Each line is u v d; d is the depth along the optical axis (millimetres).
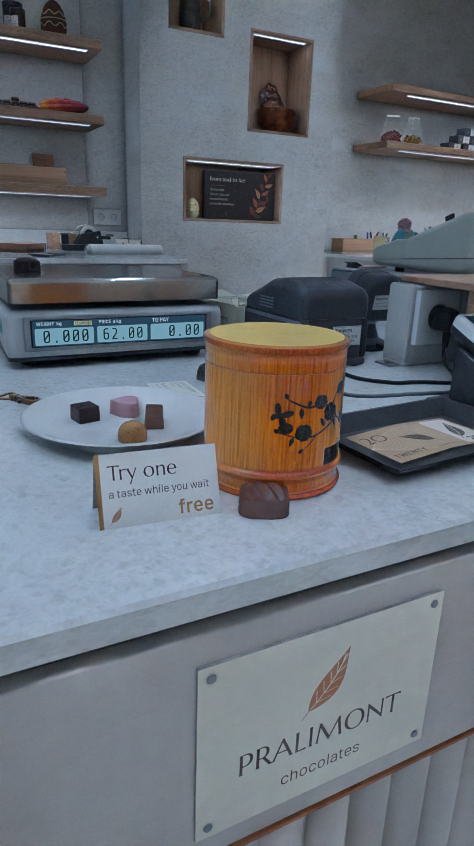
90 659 331
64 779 338
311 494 452
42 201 3079
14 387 719
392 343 907
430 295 863
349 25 3693
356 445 555
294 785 430
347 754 449
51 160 2987
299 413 428
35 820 337
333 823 472
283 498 416
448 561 444
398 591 425
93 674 326
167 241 3194
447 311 853
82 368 821
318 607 392
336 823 474
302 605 387
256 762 404
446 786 537
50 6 2681
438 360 923
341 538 397
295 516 425
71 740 332
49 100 2841
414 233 3352
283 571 362
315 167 3467
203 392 726
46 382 745
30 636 297
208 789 390
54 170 2834
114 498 400
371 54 3817
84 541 382
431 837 556
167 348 885
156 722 357
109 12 2989
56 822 344
